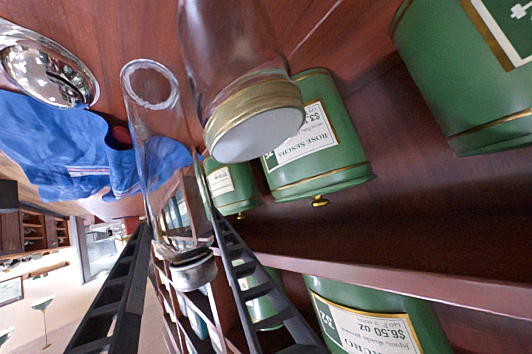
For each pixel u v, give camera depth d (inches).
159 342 80.52
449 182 6.77
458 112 4.14
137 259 3.41
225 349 13.29
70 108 5.19
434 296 3.56
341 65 6.50
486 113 3.66
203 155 12.13
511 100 3.30
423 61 4.53
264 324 2.30
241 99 2.70
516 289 2.78
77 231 154.98
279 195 7.48
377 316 5.29
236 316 14.80
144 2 3.78
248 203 10.94
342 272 5.07
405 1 4.46
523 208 5.35
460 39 3.70
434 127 6.88
